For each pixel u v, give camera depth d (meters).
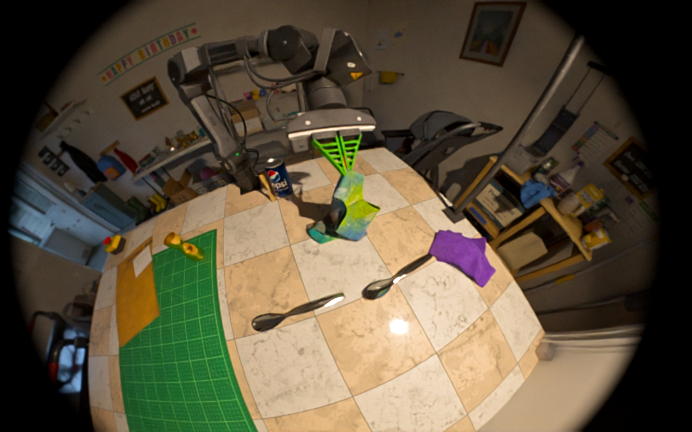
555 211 0.341
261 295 0.292
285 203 0.439
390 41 0.832
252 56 0.141
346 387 0.193
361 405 0.171
